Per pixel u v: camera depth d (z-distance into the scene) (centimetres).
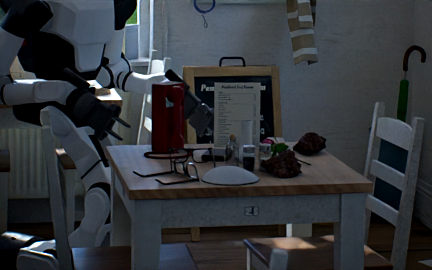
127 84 461.4
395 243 392.5
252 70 615.3
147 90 457.7
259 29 644.8
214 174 363.7
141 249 356.6
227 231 620.0
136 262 356.7
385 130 414.3
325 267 386.4
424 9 643.7
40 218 631.4
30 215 630.3
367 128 661.5
